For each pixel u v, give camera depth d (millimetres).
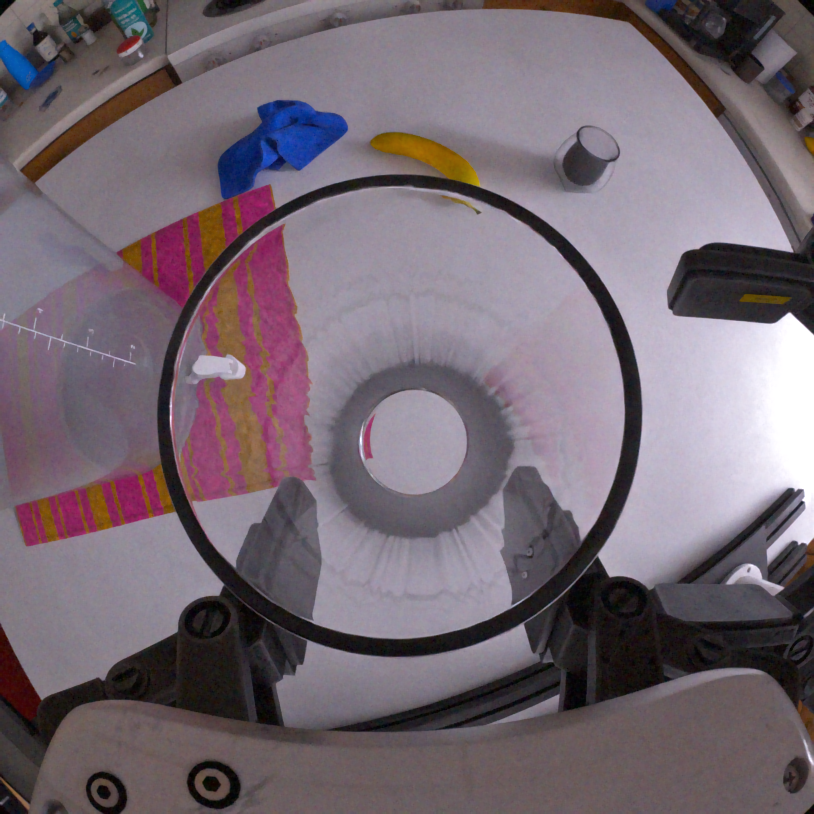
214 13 503
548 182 472
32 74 432
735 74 538
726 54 500
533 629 80
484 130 474
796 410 469
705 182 488
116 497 423
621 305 464
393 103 473
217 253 446
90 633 410
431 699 425
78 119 496
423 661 429
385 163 465
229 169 450
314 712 419
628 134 486
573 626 63
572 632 63
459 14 496
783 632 52
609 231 470
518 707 389
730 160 498
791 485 461
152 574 423
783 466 462
